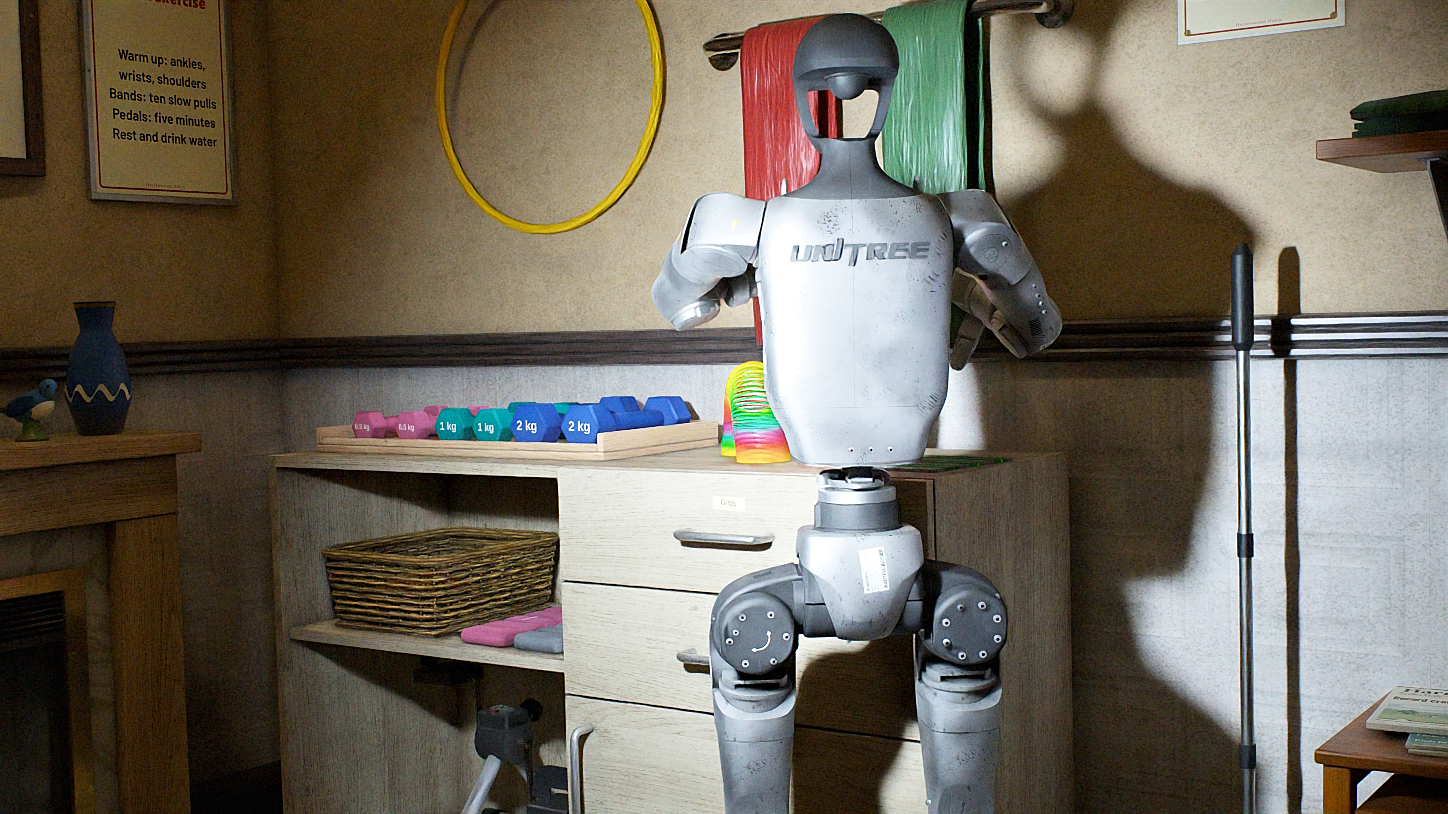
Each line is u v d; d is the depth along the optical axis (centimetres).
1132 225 233.8
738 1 268.4
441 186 307.1
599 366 288.7
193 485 317.3
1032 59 240.8
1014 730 224.6
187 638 316.4
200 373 318.4
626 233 283.8
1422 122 188.7
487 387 303.6
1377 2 213.9
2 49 284.0
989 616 185.1
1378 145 187.2
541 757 297.3
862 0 255.8
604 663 234.5
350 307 322.3
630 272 283.8
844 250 178.9
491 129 299.5
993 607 184.9
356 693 288.1
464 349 303.1
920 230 179.7
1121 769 239.4
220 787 321.1
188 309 316.1
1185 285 230.1
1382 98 214.3
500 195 299.2
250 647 328.5
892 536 182.7
